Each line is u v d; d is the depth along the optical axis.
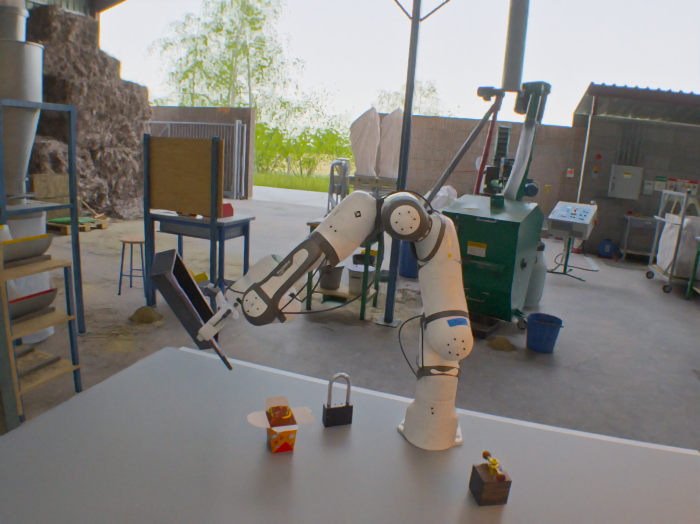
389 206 1.061
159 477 1.035
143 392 1.398
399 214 1.045
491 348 3.805
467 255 4.187
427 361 1.237
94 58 8.861
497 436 1.317
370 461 1.171
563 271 6.782
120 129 9.597
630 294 5.897
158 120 13.661
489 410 2.820
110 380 1.446
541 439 1.310
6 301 2.024
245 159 12.968
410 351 3.637
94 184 8.709
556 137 10.336
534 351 3.798
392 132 10.105
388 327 4.121
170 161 3.781
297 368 3.203
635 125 8.064
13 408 2.108
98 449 1.104
